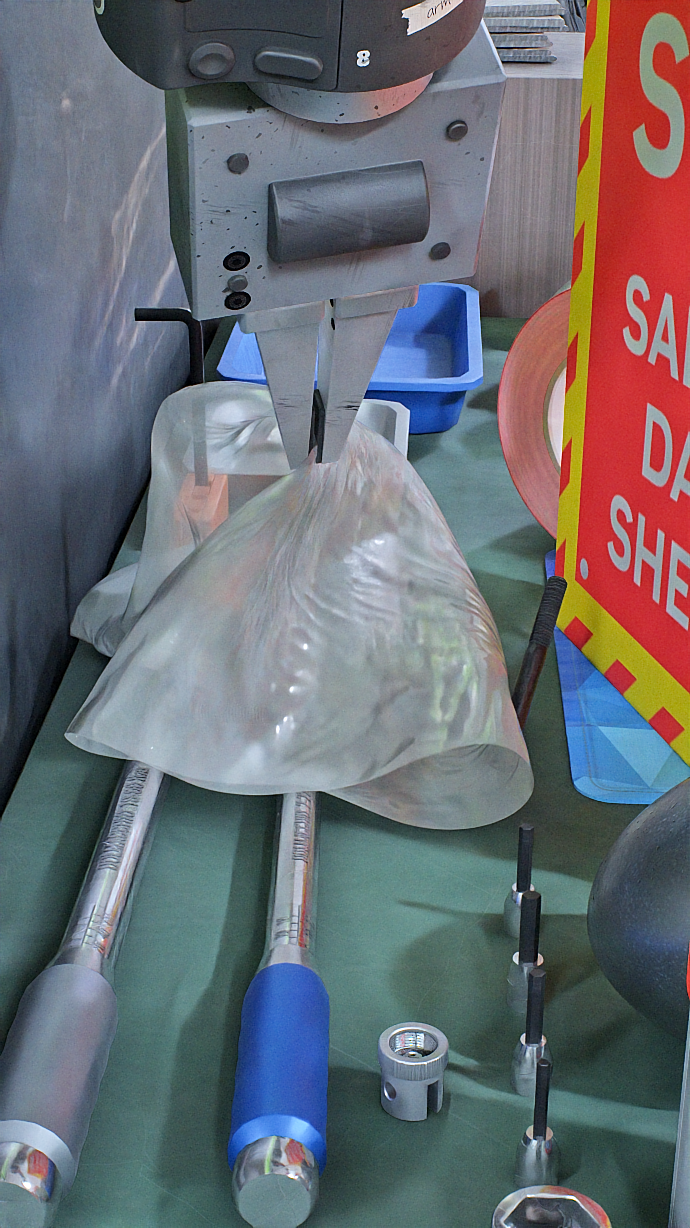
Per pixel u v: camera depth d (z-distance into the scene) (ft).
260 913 1.993
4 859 2.089
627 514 2.392
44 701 2.517
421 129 1.763
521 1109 1.696
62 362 2.574
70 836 2.137
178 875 2.062
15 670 2.334
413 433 3.509
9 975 1.882
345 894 2.029
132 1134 1.659
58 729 2.383
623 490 2.397
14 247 2.261
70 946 1.803
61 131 2.520
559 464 2.885
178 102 1.719
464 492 3.219
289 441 2.203
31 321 2.369
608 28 2.304
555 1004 1.846
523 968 1.817
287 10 1.533
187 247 1.851
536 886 2.048
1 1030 1.797
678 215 2.166
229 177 1.753
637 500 2.357
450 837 2.143
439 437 3.498
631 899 1.688
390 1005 1.842
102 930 1.833
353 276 1.918
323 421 2.194
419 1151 1.641
